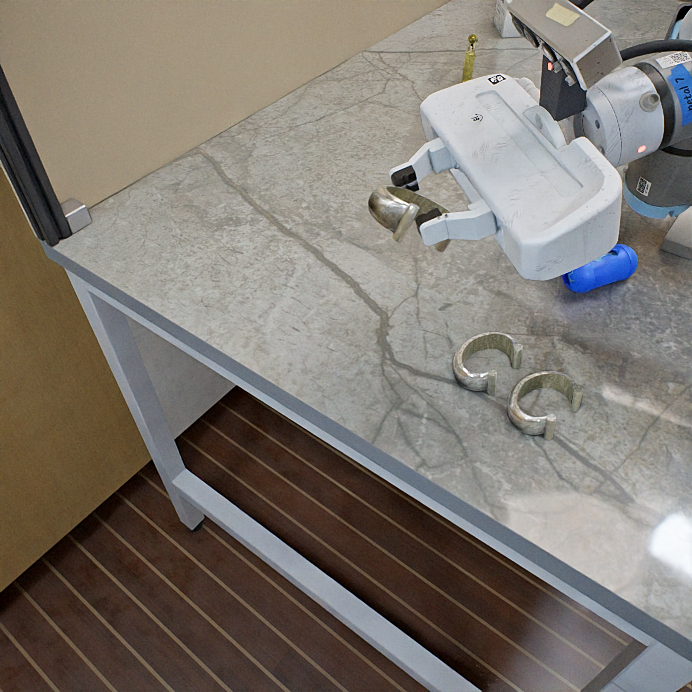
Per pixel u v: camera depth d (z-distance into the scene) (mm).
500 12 1134
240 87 902
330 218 760
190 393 1324
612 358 596
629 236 726
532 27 380
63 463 1110
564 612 1168
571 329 624
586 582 458
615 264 640
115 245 731
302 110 954
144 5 722
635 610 441
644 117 410
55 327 962
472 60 976
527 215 383
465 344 587
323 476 1377
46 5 634
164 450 1067
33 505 1097
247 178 825
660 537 472
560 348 606
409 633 1147
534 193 394
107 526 1304
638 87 410
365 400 567
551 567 476
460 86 489
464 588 1202
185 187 813
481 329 626
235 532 1060
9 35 618
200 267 701
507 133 442
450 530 1285
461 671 1102
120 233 747
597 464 516
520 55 1079
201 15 792
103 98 732
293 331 629
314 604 1186
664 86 408
